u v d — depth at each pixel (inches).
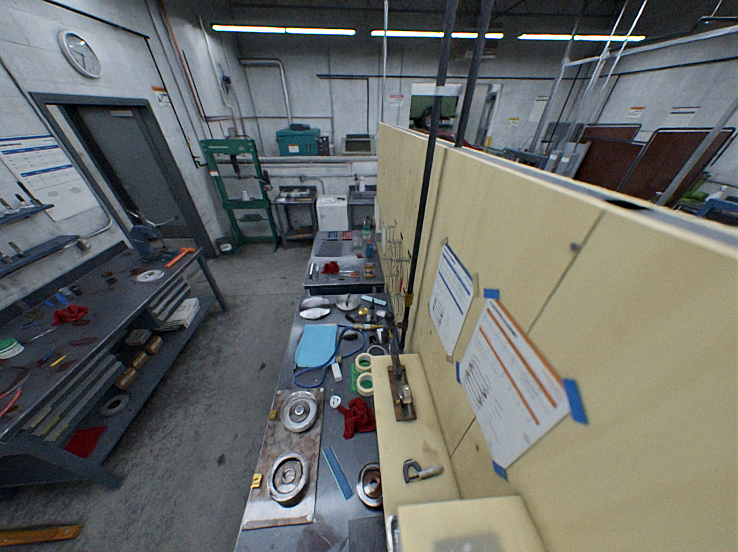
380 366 37.09
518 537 13.87
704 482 7.18
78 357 54.53
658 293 8.05
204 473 64.64
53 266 72.85
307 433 41.45
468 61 206.92
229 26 150.49
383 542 30.04
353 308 67.07
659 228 7.96
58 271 74.03
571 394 11.34
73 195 78.53
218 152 134.44
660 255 7.96
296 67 216.12
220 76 172.32
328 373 51.49
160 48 118.17
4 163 63.61
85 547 53.90
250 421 75.37
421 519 14.43
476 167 19.22
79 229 80.12
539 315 13.36
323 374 50.65
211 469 65.36
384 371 36.39
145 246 87.12
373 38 208.49
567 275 11.40
